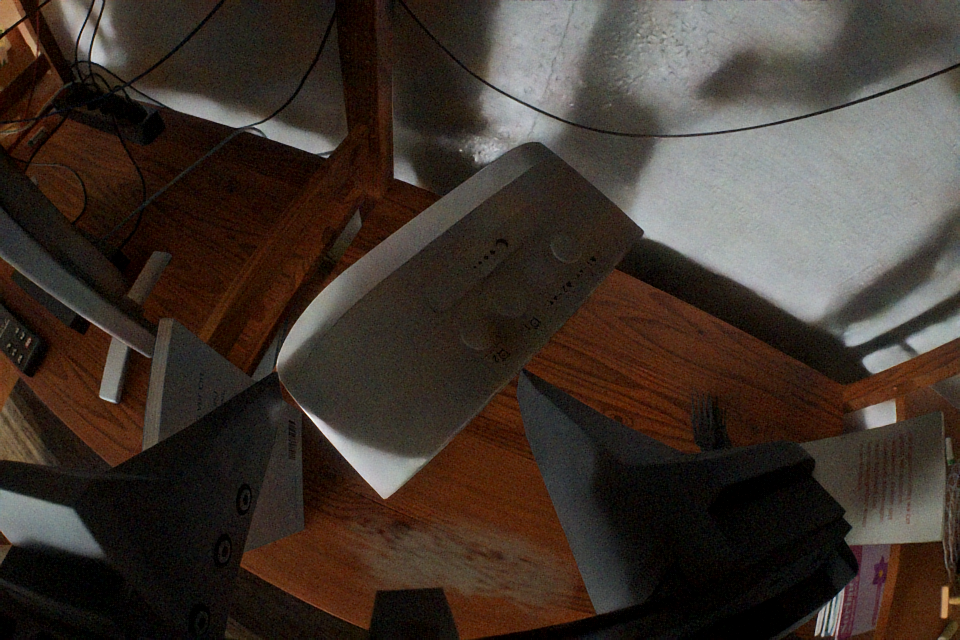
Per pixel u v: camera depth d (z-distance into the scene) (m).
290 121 0.650
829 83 0.279
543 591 0.351
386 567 0.343
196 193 0.494
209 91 0.638
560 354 0.463
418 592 0.050
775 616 0.052
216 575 0.069
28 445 0.759
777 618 0.051
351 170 0.438
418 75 0.487
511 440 0.414
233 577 0.076
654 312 0.507
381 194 0.526
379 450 0.100
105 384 0.357
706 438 0.429
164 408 0.148
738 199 0.455
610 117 0.442
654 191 0.508
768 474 0.053
